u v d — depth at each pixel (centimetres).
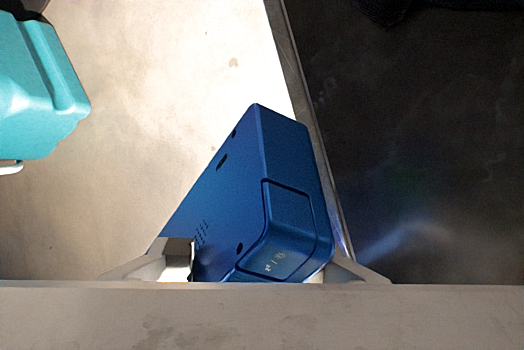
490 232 27.3
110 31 164.4
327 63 31.9
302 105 32.7
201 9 145.7
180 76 150.1
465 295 11.8
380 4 27.9
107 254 167.4
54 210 180.5
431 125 28.8
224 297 11.4
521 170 26.5
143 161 158.4
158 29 154.1
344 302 11.3
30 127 157.9
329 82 31.9
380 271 30.5
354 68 31.0
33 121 155.7
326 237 14.1
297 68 32.9
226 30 141.5
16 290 11.4
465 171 27.9
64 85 164.1
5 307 10.8
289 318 10.7
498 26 26.9
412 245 29.5
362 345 9.8
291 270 14.2
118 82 163.1
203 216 18.0
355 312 11.0
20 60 152.9
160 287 11.8
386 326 10.5
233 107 140.9
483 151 27.4
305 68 32.7
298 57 33.0
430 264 29.0
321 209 14.9
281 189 14.4
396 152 29.8
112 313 10.7
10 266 194.4
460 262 28.1
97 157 168.8
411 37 29.2
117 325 10.2
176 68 150.8
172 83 151.8
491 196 27.3
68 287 11.6
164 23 152.8
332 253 14.0
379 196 30.4
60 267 179.6
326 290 11.8
